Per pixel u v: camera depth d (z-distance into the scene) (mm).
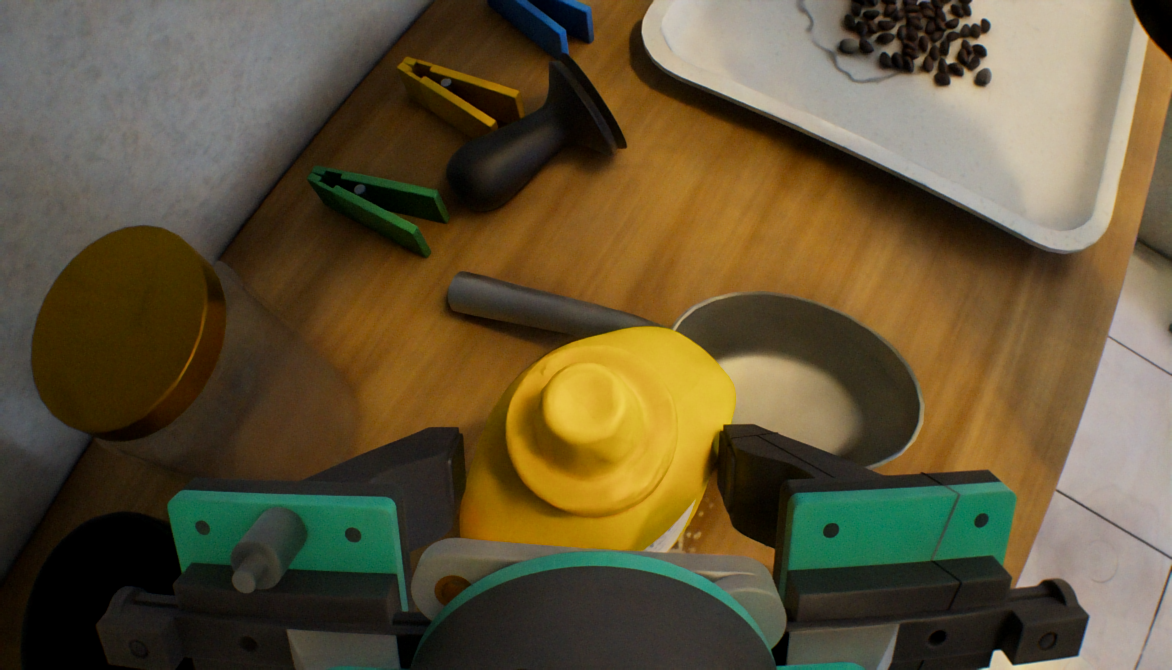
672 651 83
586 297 377
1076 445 1150
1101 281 357
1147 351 1190
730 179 394
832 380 348
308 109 415
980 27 415
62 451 362
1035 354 348
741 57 417
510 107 400
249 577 111
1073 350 346
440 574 110
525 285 382
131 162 321
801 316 331
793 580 125
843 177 389
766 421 347
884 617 122
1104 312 351
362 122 427
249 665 127
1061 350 347
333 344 380
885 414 325
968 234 372
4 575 354
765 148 398
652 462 175
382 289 389
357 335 381
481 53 437
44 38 249
